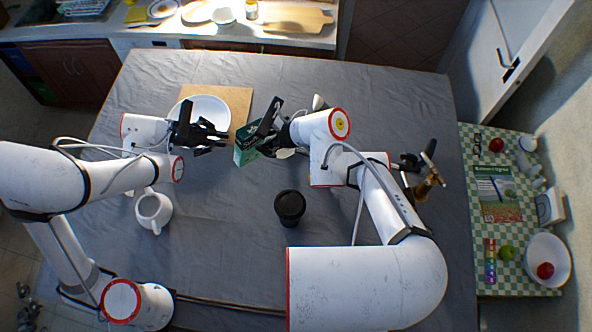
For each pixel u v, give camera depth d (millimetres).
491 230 1222
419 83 1369
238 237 1060
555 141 1272
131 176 674
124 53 1727
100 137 1244
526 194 1293
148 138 898
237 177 1161
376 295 368
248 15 1522
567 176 1173
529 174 1339
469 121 1704
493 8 1492
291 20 1533
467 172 1345
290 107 1303
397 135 1243
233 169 1175
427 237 468
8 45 1864
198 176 1162
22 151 502
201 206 1110
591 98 1054
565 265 1072
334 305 367
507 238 1204
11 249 1899
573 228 1097
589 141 1057
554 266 1113
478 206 1272
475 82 1697
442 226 1072
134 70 1413
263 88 1350
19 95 2100
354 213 1098
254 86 1355
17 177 475
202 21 1532
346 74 1387
